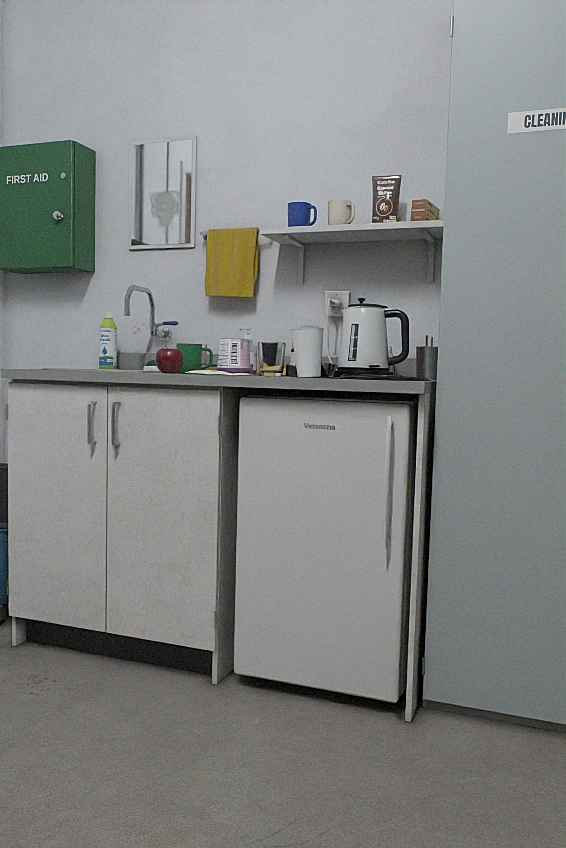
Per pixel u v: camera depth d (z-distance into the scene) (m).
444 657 1.947
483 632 1.907
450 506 1.915
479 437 1.877
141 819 1.468
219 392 2.018
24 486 2.270
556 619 1.842
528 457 1.839
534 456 1.834
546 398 1.815
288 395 2.128
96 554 2.194
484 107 1.820
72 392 2.185
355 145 2.433
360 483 1.913
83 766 1.656
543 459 1.827
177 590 2.106
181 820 1.469
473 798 1.572
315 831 1.445
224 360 2.285
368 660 1.938
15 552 2.300
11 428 2.273
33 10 2.833
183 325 2.699
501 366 1.847
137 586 2.152
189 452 2.062
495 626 1.895
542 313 1.805
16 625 2.344
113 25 2.716
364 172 2.428
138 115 2.705
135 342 2.774
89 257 2.776
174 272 2.697
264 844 1.401
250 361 2.493
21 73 2.871
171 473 2.087
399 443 1.870
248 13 2.531
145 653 2.236
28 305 2.933
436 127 2.338
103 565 2.188
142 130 2.704
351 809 1.521
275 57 2.508
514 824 1.485
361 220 2.443
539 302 1.805
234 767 1.669
